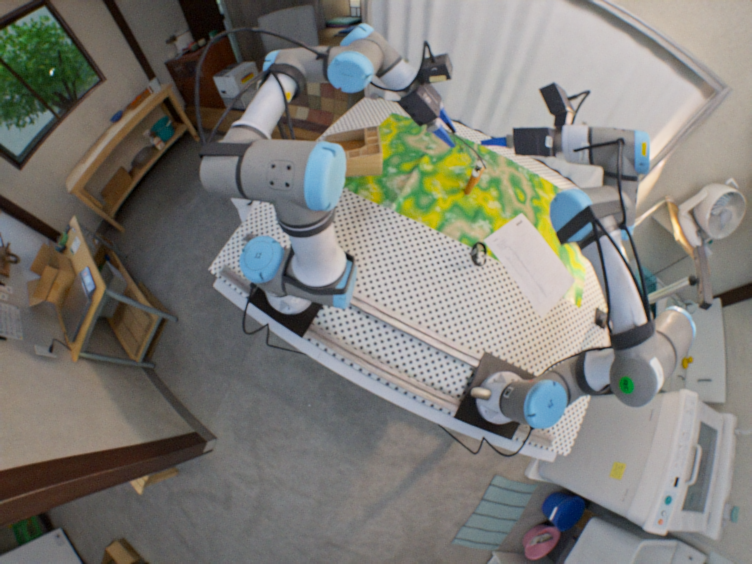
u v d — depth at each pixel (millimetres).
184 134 2244
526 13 389
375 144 747
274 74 259
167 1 923
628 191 211
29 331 404
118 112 1260
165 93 1428
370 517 980
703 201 357
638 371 151
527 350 588
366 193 773
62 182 1017
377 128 799
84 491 235
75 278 746
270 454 1124
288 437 1173
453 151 854
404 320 596
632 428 554
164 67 1458
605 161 227
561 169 831
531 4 353
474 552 819
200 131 214
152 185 1934
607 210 197
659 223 679
